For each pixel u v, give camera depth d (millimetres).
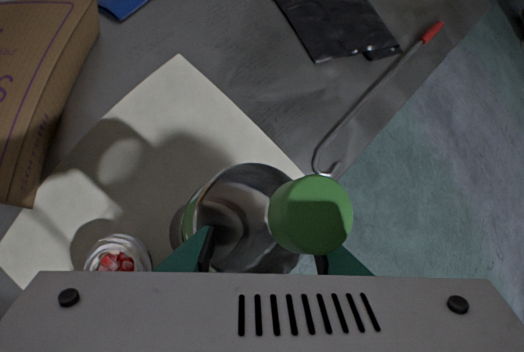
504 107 1879
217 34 319
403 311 76
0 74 172
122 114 294
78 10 190
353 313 74
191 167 331
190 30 306
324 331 70
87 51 255
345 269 129
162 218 325
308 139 378
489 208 1817
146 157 311
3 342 58
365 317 74
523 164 2006
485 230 1811
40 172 261
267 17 338
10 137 190
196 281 82
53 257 284
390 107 422
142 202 315
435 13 454
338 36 375
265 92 351
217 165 341
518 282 2052
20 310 67
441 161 1606
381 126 418
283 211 113
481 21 1778
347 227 122
